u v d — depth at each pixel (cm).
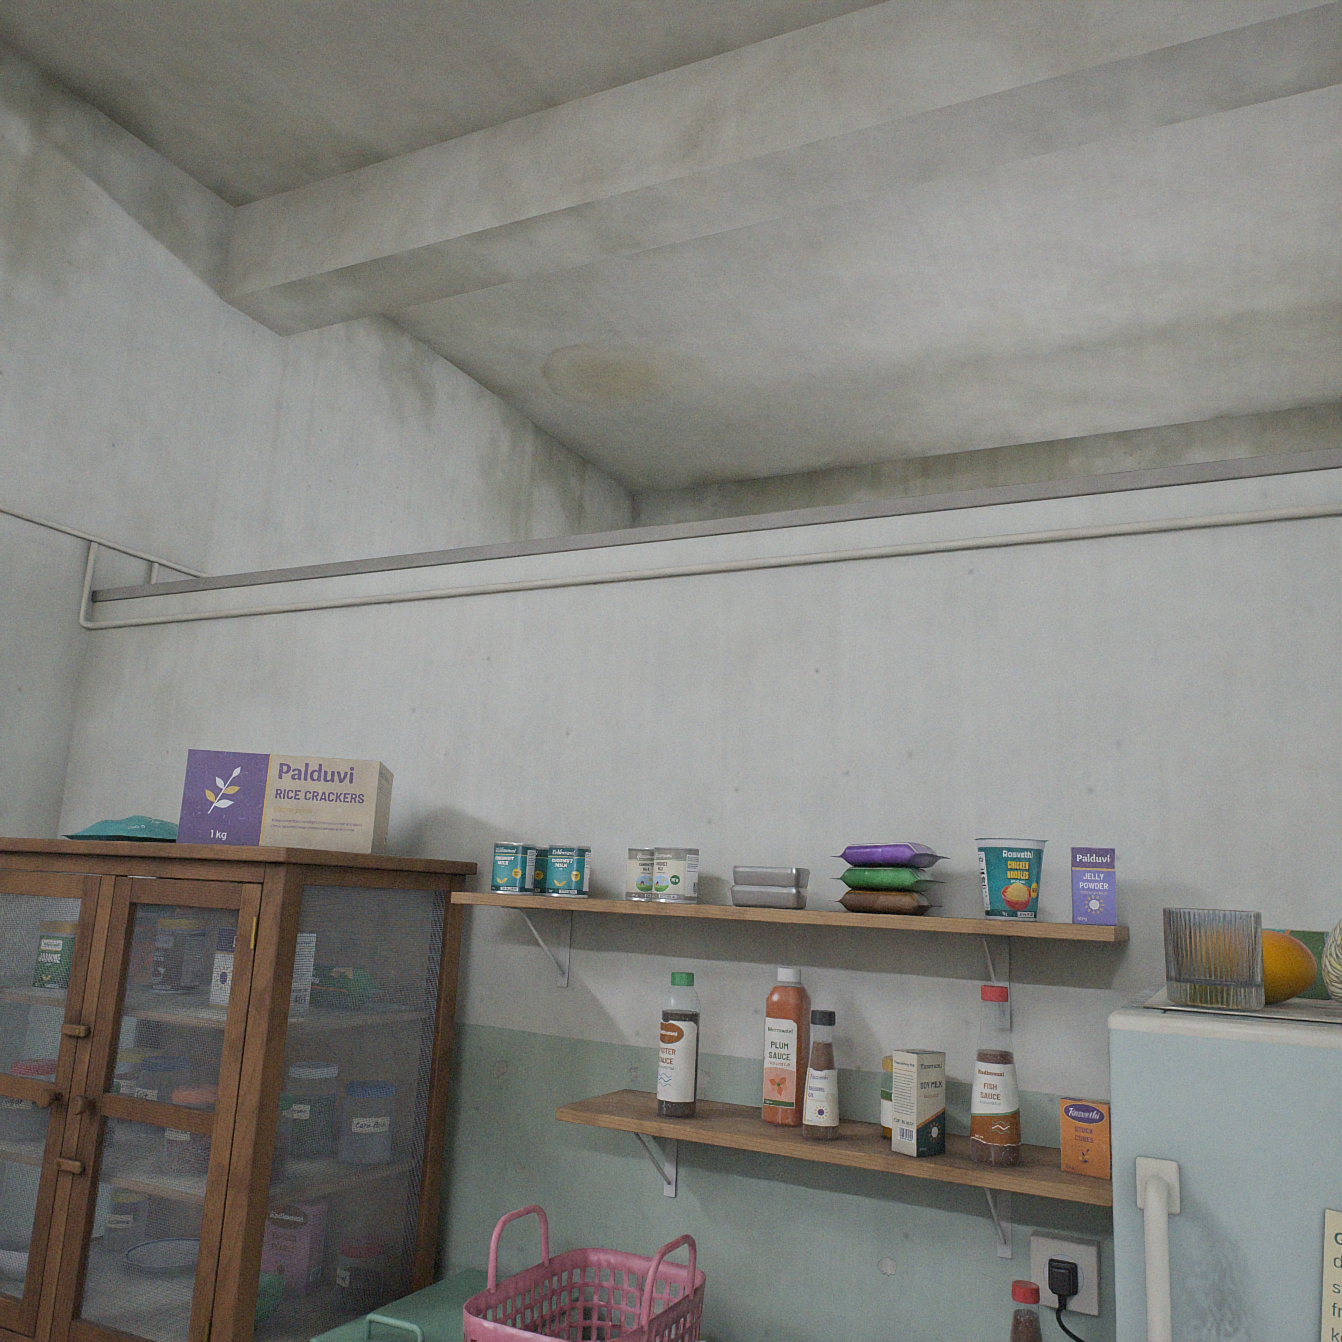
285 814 177.9
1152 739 156.7
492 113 267.6
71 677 260.6
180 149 286.6
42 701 253.9
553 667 204.0
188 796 176.2
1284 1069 87.9
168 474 287.2
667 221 259.7
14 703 248.0
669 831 187.2
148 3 238.9
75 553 262.8
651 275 334.0
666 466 481.6
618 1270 161.5
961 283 330.0
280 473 321.7
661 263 327.4
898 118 222.1
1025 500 170.9
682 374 396.2
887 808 171.5
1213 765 152.7
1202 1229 88.2
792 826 177.7
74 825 253.7
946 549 174.4
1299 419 397.3
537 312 358.6
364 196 287.7
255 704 235.8
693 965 180.6
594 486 484.6
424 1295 167.0
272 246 300.1
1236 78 207.1
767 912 154.3
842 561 182.8
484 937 199.2
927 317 349.9
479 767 207.0
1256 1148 87.7
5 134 251.8
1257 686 152.2
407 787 213.5
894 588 178.0
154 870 170.8
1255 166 272.8
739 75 241.8
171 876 168.9
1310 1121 86.5
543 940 193.8
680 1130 153.7
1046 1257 146.9
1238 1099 88.8
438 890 190.3
